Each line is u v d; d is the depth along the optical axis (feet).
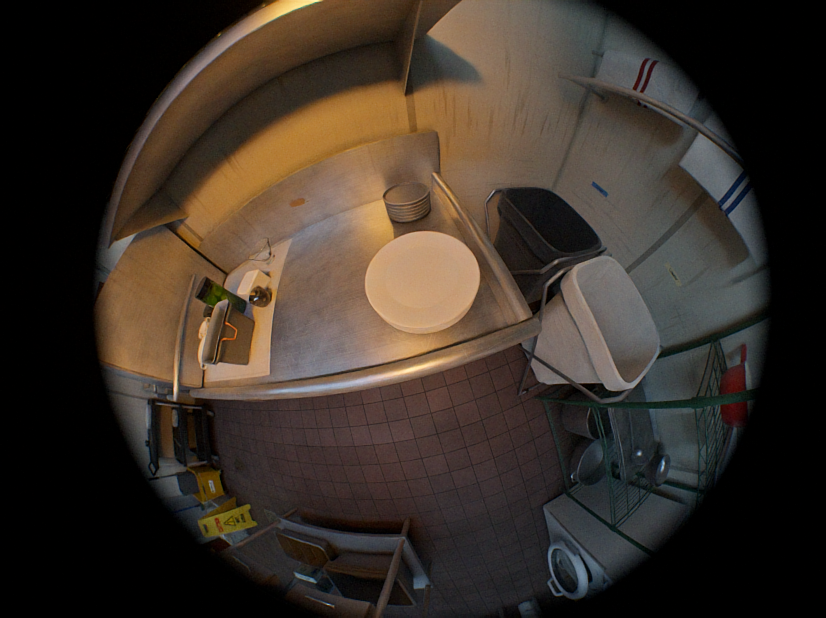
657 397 1.083
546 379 2.539
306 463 2.544
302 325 1.340
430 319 1.097
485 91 1.122
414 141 1.535
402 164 1.773
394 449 2.902
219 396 0.759
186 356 0.822
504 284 1.157
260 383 1.071
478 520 1.858
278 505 1.601
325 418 3.201
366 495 2.272
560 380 2.207
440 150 1.833
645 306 1.321
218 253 1.500
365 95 0.979
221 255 1.563
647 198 0.995
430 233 1.441
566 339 1.906
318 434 2.985
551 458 2.425
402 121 1.374
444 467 2.663
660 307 1.183
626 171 1.119
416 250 1.407
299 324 1.346
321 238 1.873
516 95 1.142
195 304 1.141
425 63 0.777
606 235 1.941
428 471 2.630
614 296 1.852
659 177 0.689
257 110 0.572
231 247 1.590
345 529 1.627
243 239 1.629
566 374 1.975
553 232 2.885
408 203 1.585
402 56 0.593
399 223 1.845
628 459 0.832
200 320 1.201
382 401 3.437
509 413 3.130
